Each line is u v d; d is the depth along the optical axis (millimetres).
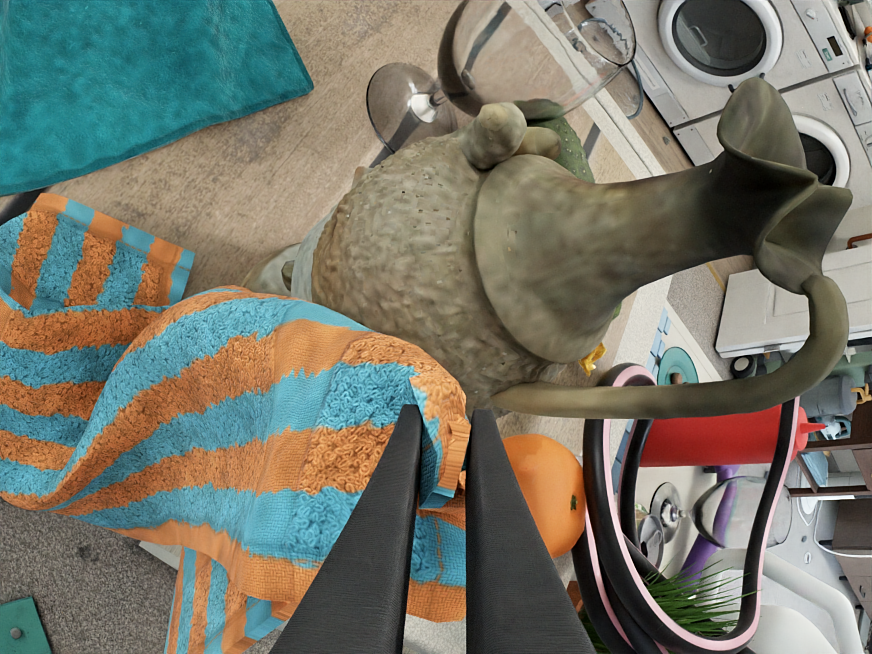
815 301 122
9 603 878
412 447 100
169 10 264
